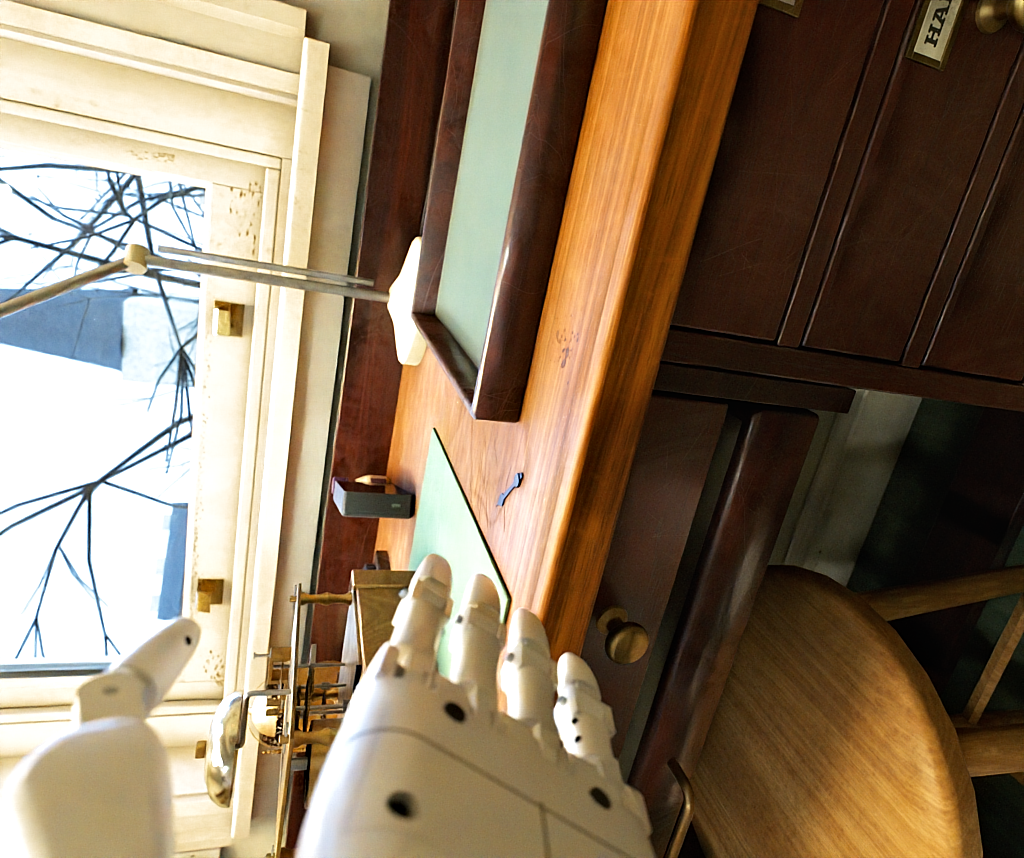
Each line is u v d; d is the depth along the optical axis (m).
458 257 0.573
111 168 0.847
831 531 1.235
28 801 0.103
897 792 0.444
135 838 0.102
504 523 0.402
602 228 0.308
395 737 0.125
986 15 0.342
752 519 0.421
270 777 1.068
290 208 0.767
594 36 0.332
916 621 1.012
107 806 0.105
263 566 0.911
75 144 0.820
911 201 0.372
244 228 0.907
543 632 0.227
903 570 1.184
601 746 0.182
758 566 0.438
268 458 0.862
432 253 0.632
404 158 0.781
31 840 0.098
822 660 0.515
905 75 0.344
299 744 0.436
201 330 0.940
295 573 0.956
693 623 0.439
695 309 0.357
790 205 0.351
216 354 0.953
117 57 0.706
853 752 0.480
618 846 0.134
